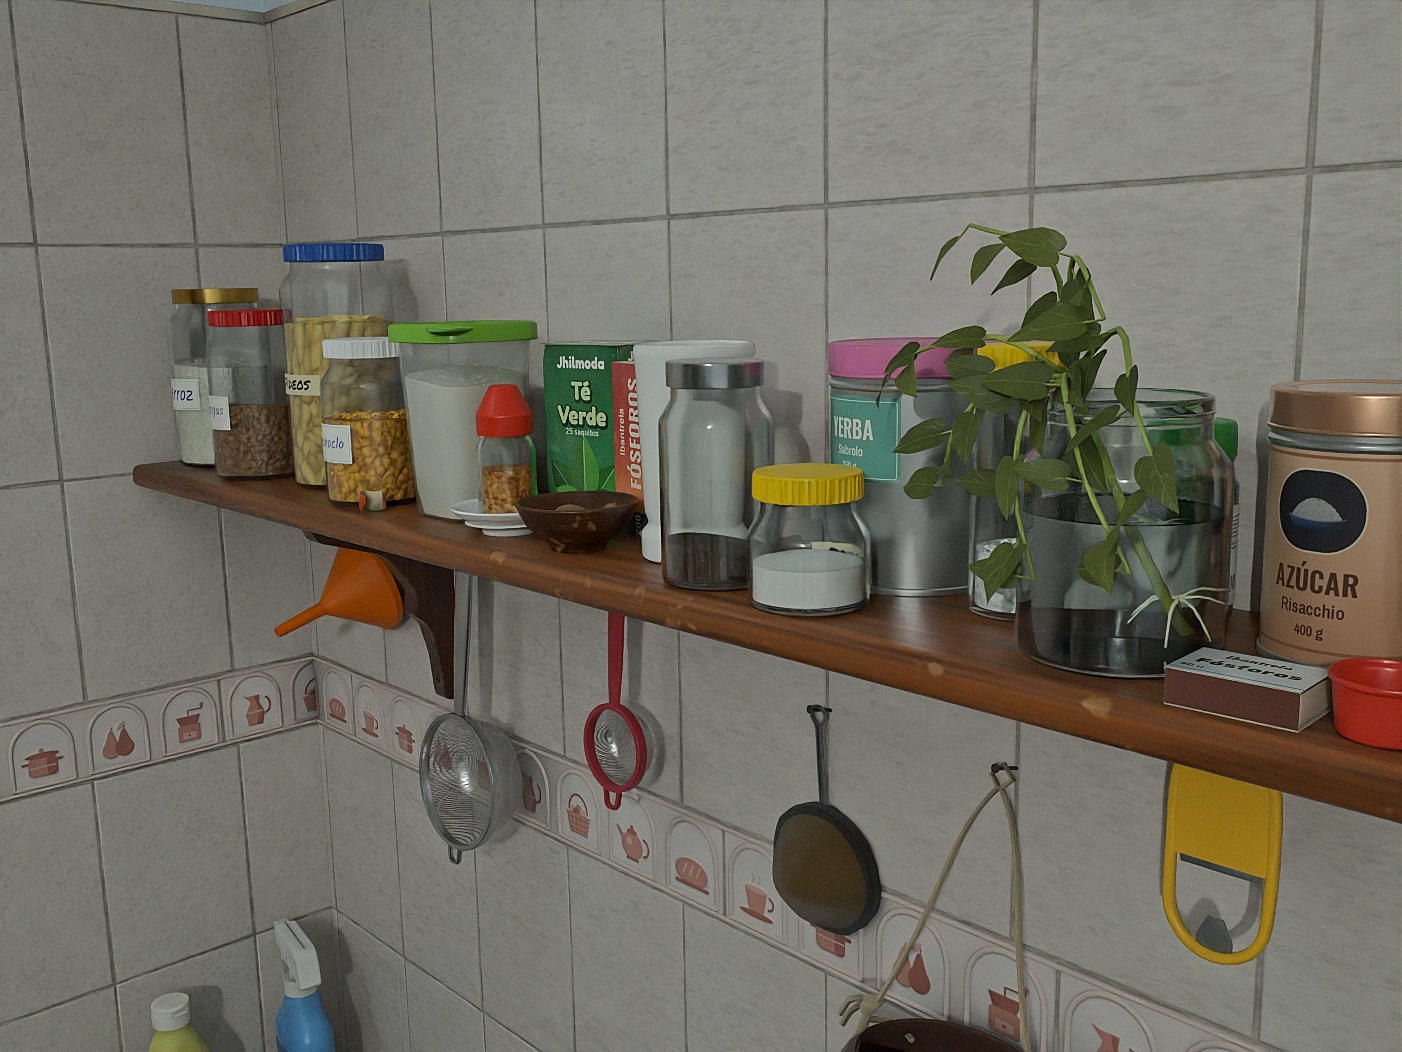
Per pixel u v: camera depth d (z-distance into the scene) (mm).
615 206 999
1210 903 715
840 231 840
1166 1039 746
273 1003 1514
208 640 1409
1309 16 615
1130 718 533
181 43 1316
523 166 1077
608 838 1119
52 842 1325
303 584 1476
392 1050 1483
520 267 1099
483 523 901
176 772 1403
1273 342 648
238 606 1427
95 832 1353
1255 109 639
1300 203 630
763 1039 1006
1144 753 533
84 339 1288
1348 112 608
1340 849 658
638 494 895
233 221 1373
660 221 964
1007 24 732
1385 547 547
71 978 1354
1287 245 637
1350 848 654
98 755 1346
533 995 1244
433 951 1379
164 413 1349
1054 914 791
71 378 1284
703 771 1014
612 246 1008
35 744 1303
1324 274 626
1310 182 626
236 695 1438
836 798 913
